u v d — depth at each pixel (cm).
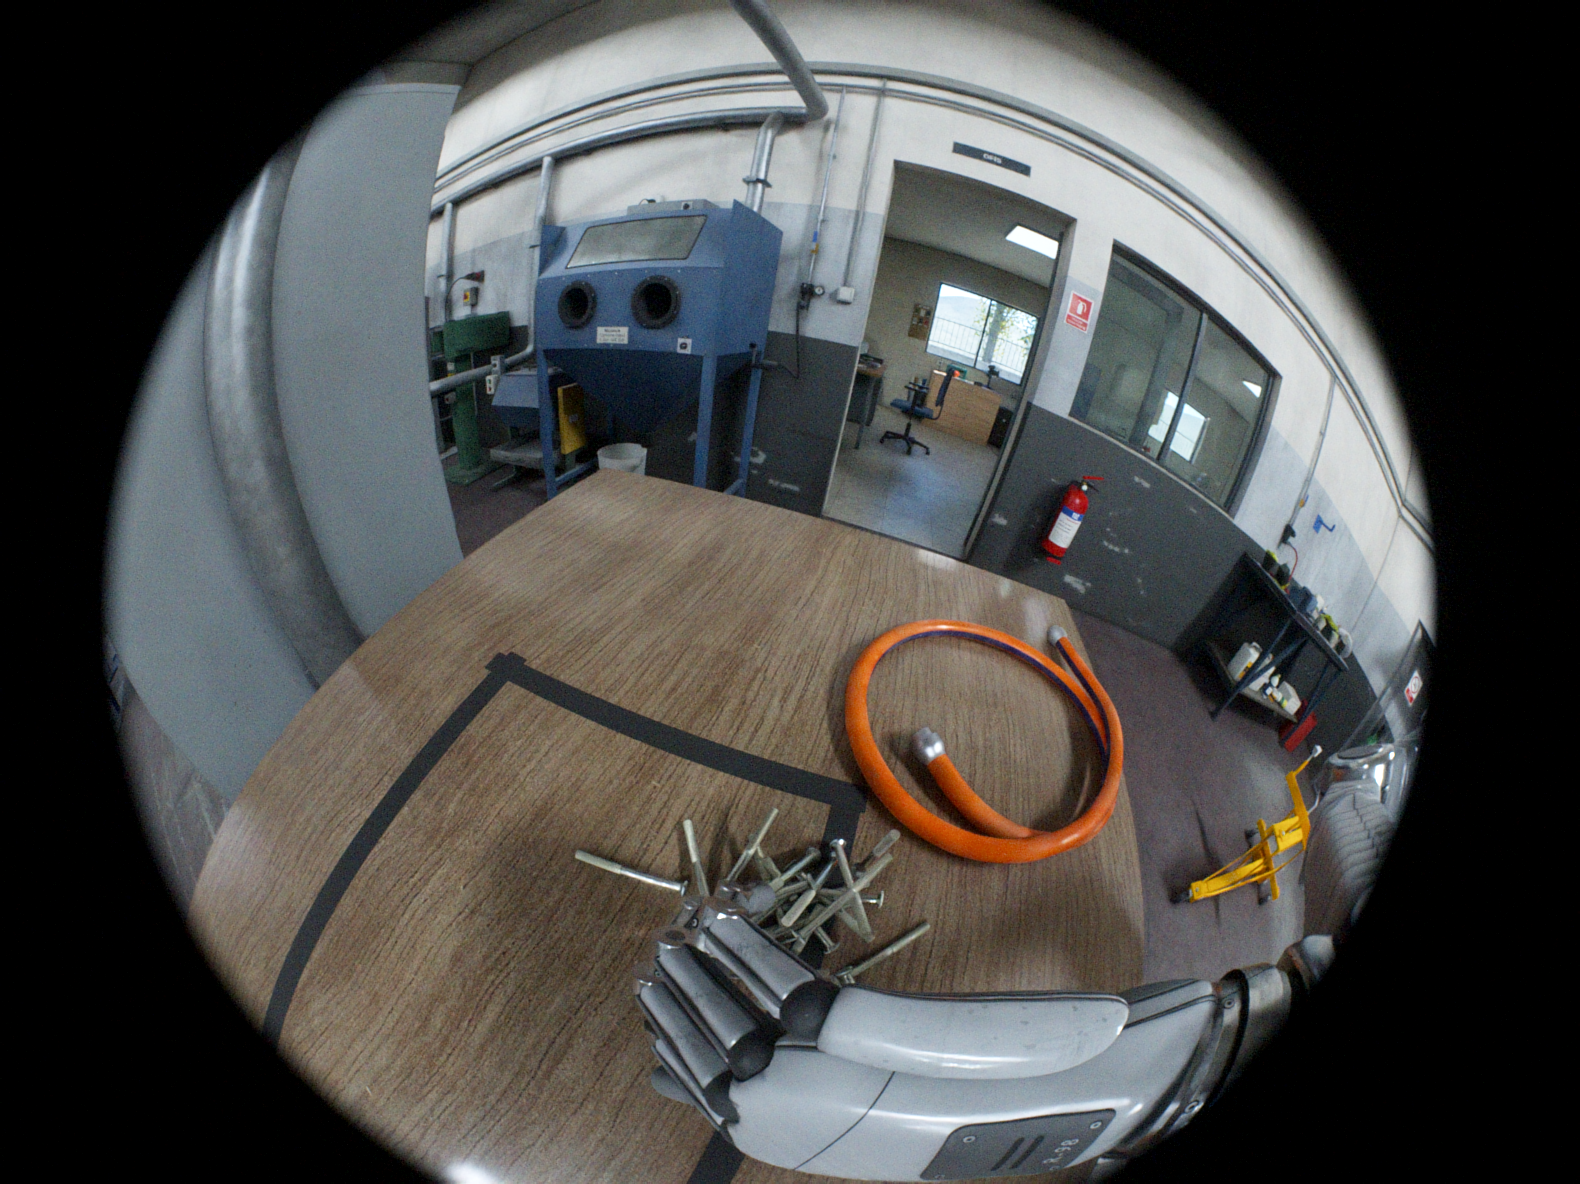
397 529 45.1
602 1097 8.8
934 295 455.6
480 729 25.5
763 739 29.7
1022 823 25.4
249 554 18.1
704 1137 7.7
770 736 29.9
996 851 21.4
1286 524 107.6
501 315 193.1
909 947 18.4
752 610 40.7
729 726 30.1
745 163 123.0
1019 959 16.9
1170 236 68.8
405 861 16.1
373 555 41.7
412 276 28.5
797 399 196.8
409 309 31.3
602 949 16.4
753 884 14.3
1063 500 169.1
